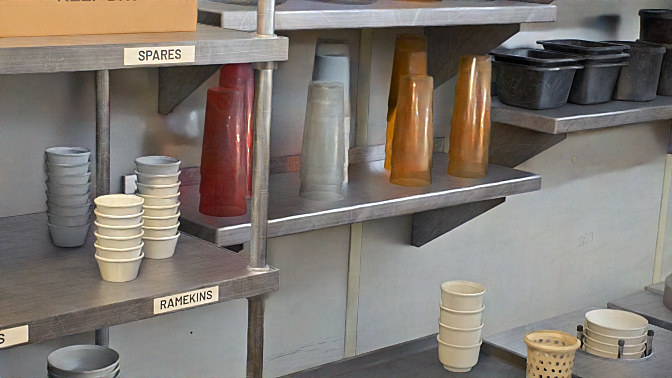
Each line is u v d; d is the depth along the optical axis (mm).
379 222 2655
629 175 3282
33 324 1517
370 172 2467
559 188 3079
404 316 2774
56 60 1465
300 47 2400
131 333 2261
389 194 2273
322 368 2495
